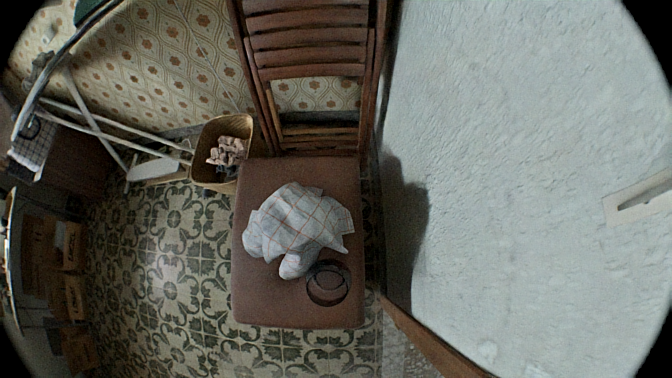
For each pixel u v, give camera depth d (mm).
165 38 422
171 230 875
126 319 707
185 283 797
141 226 881
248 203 484
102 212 909
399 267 587
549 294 106
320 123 1029
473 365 172
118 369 562
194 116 899
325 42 474
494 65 161
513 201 170
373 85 564
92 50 288
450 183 309
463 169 268
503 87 159
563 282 94
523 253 151
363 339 727
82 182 698
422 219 429
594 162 70
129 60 440
